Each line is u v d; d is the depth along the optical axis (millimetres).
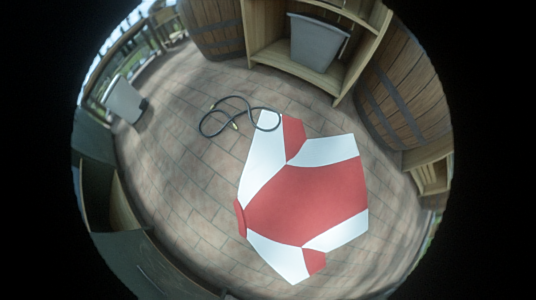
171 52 904
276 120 533
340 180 453
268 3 281
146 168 485
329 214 415
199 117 555
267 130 507
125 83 332
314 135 516
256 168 476
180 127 544
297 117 541
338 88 485
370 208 406
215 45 531
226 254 379
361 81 435
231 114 552
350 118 543
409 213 327
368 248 332
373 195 424
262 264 365
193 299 129
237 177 473
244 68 652
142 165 490
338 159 478
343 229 388
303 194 443
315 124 531
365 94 425
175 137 530
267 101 569
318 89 595
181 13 222
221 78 631
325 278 310
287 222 414
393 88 222
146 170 482
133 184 455
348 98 584
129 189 443
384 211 387
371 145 498
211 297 190
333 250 365
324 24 230
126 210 302
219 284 315
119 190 331
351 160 473
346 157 477
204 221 421
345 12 108
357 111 553
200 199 448
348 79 399
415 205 328
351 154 481
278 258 369
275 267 354
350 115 548
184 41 986
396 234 307
